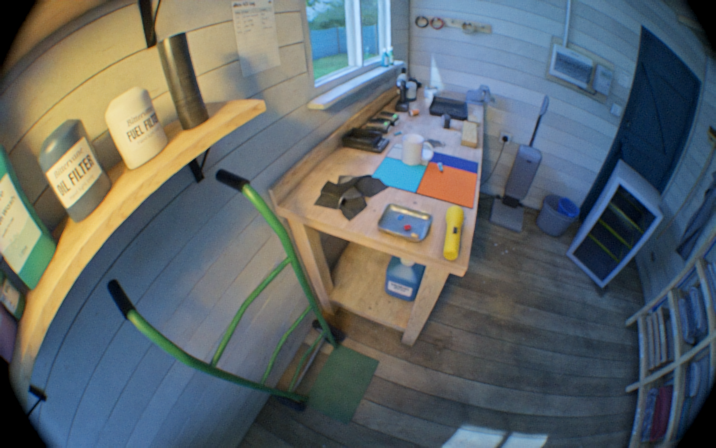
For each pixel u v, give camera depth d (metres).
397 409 0.985
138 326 0.257
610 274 1.171
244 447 0.784
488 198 2.088
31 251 0.081
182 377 0.493
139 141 0.226
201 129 0.303
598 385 0.768
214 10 0.333
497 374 1.046
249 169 0.633
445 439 0.829
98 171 0.184
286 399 0.883
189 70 0.257
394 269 1.085
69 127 0.119
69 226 0.166
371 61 1.153
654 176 1.027
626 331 0.942
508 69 1.338
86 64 0.144
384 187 0.810
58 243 0.142
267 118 0.633
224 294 0.646
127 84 0.246
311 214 0.737
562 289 1.354
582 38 0.853
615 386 0.693
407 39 1.488
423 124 1.181
